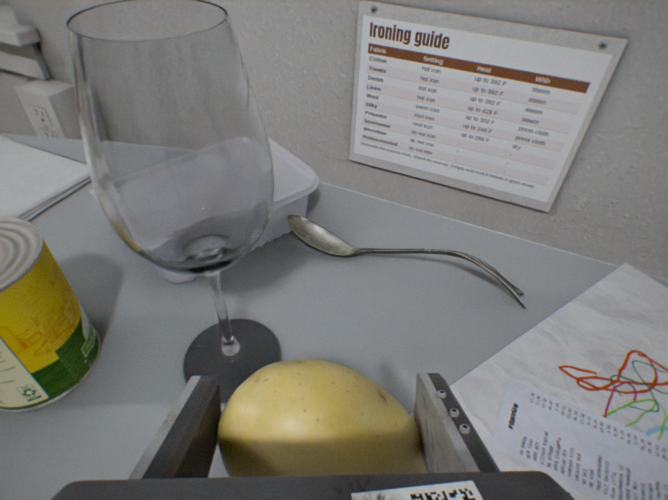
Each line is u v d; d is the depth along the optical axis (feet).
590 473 0.852
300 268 1.259
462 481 0.265
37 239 0.842
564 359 1.050
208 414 0.425
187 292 1.179
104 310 1.126
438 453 0.397
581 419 0.935
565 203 1.479
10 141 1.708
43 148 1.715
